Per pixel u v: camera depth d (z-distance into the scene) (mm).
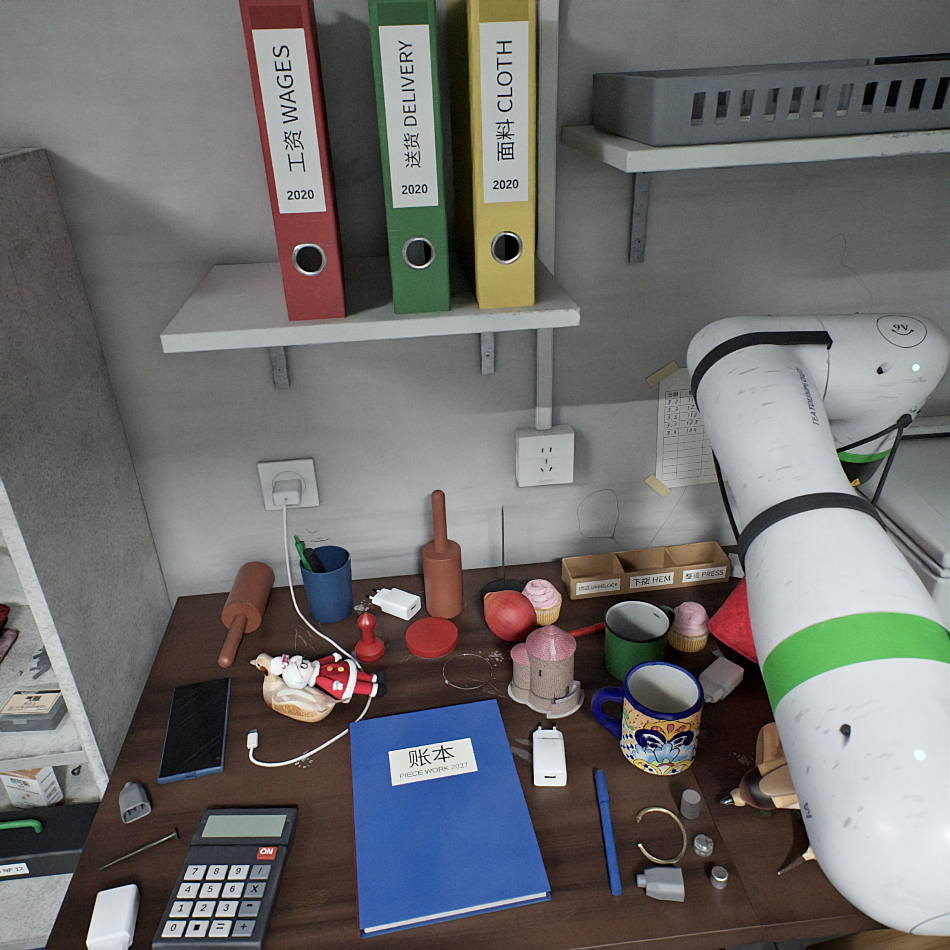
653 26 976
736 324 751
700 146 756
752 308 1162
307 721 1002
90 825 1218
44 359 907
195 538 1238
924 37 1018
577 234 1083
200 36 928
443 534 1128
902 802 432
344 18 935
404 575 1290
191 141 978
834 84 751
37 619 871
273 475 1192
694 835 849
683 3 968
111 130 963
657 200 1074
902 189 1105
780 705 522
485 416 1195
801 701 501
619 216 1078
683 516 1323
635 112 799
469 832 842
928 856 421
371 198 1031
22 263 875
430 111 732
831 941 1046
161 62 936
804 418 659
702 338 770
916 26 1011
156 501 1201
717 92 742
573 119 1014
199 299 894
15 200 874
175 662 1122
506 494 1264
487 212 780
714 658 1090
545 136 1006
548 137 1007
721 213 1092
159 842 858
